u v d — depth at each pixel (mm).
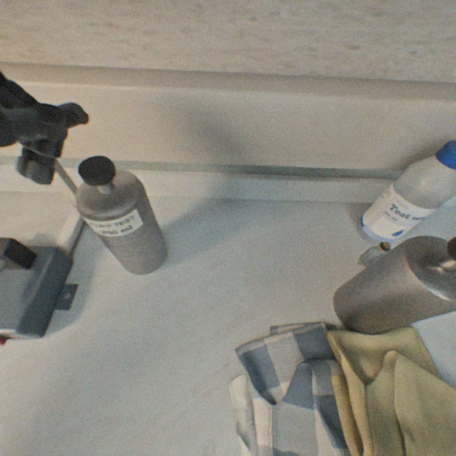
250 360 304
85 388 294
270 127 299
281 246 417
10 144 148
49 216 435
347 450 238
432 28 251
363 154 332
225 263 395
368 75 291
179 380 302
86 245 404
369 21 247
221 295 365
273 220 448
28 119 148
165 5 239
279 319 348
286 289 374
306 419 262
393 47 266
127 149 331
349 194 456
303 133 305
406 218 349
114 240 274
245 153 334
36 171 179
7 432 269
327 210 466
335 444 240
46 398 287
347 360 289
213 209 457
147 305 352
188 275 381
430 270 214
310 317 351
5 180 437
